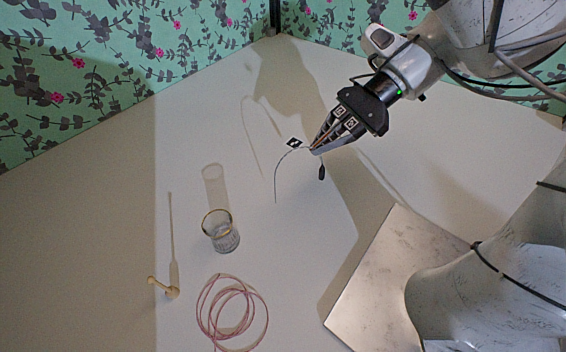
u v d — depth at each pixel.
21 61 0.614
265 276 0.490
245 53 1.124
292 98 0.882
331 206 0.589
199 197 0.618
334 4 1.001
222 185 0.640
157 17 0.809
